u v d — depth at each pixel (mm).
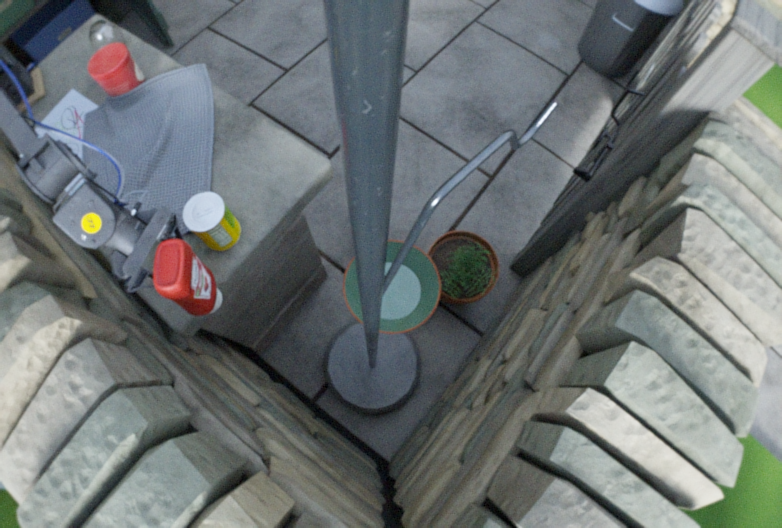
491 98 1809
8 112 442
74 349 440
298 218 1014
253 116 847
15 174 831
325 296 1541
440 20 1957
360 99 125
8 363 389
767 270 448
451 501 580
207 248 762
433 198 323
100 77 746
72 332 453
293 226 1013
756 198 505
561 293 865
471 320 1522
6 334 429
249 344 1306
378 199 196
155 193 789
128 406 419
